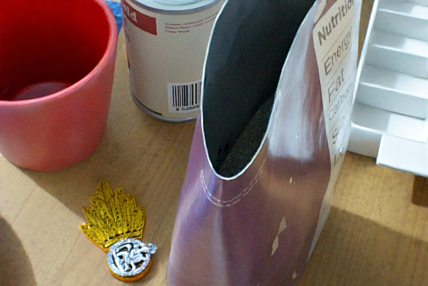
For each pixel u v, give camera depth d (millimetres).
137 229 464
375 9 553
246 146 383
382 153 472
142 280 446
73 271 449
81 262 453
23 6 476
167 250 459
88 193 483
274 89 410
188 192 278
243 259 285
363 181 495
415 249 464
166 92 496
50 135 442
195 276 313
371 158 506
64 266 451
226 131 375
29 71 516
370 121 522
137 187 487
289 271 353
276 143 273
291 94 285
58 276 447
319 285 447
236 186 242
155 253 458
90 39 483
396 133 516
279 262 325
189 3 441
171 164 499
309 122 319
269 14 335
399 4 597
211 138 345
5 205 476
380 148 475
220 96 327
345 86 345
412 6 596
